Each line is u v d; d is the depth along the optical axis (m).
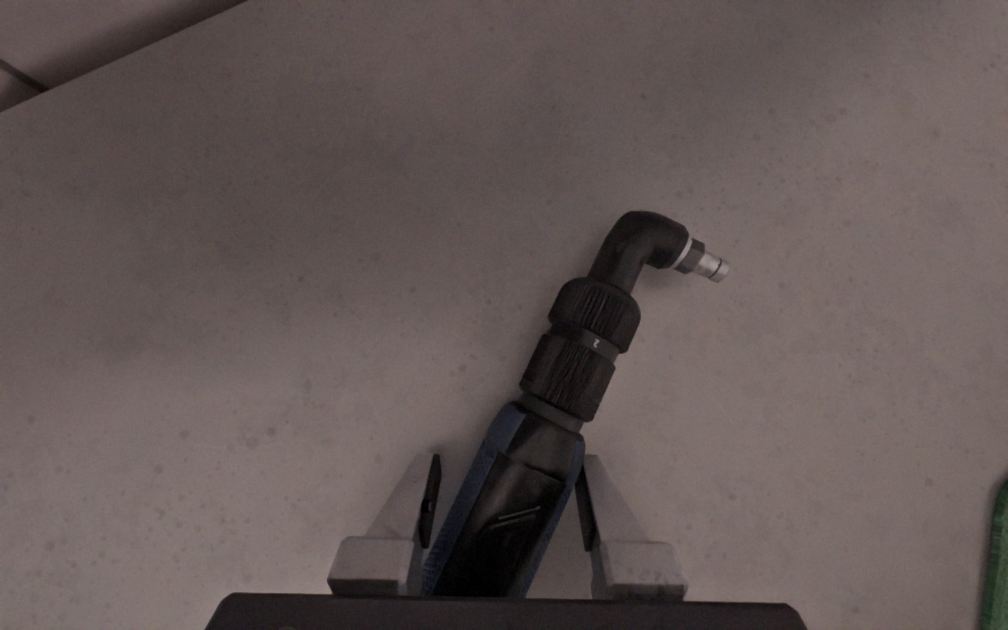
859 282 0.149
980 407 0.144
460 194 0.149
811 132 0.157
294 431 0.136
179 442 0.135
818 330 0.146
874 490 0.139
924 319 0.148
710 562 0.134
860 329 0.147
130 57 0.153
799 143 0.156
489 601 0.077
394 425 0.137
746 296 0.147
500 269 0.146
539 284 0.145
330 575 0.090
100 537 0.130
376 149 0.151
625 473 0.137
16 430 0.134
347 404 0.138
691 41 0.161
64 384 0.136
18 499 0.131
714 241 0.150
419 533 0.107
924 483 0.140
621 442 0.139
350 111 0.152
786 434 0.141
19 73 0.157
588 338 0.116
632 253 0.125
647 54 0.159
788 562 0.135
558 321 0.123
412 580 0.096
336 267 0.144
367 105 0.153
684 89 0.158
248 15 0.157
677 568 0.091
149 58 0.153
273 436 0.136
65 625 0.126
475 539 0.106
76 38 0.157
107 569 0.129
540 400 0.116
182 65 0.153
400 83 0.155
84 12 0.151
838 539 0.137
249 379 0.138
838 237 0.151
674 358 0.143
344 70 0.155
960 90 0.161
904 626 0.133
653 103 0.156
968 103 0.160
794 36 0.162
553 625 0.074
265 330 0.141
